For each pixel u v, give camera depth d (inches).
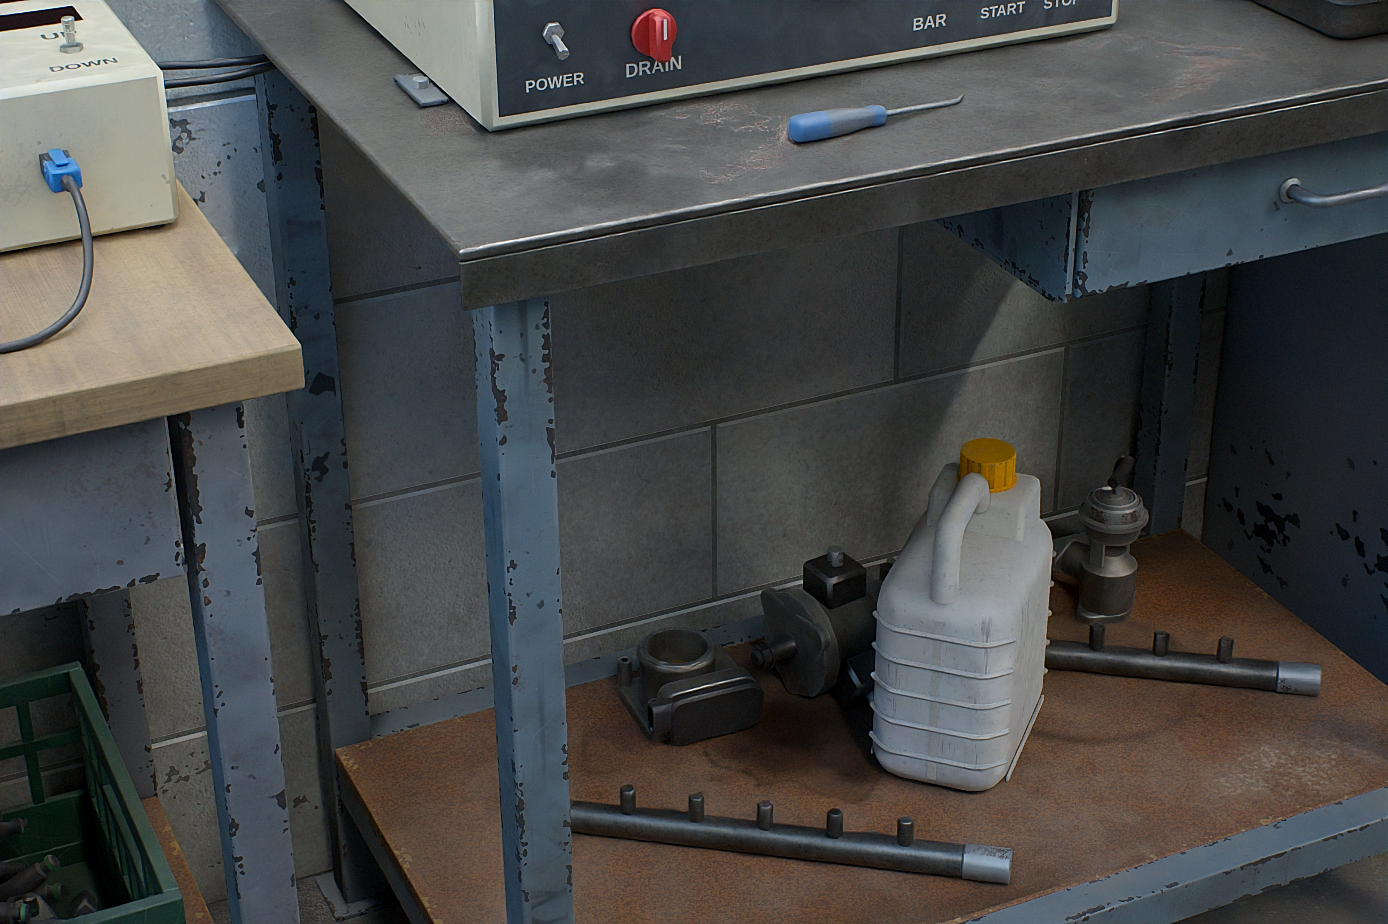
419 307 83.28
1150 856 80.93
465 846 81.71
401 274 82.45
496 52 61.65
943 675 81.35
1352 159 68.63
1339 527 95.16
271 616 86.19
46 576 56.72
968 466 83.35
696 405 90.12
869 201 60.42
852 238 89.85
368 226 81.13
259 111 76.42
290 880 63.65
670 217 58.13
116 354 54.97
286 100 75.38
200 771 87.76
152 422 56.15
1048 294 67.29
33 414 53.30
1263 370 97.64
